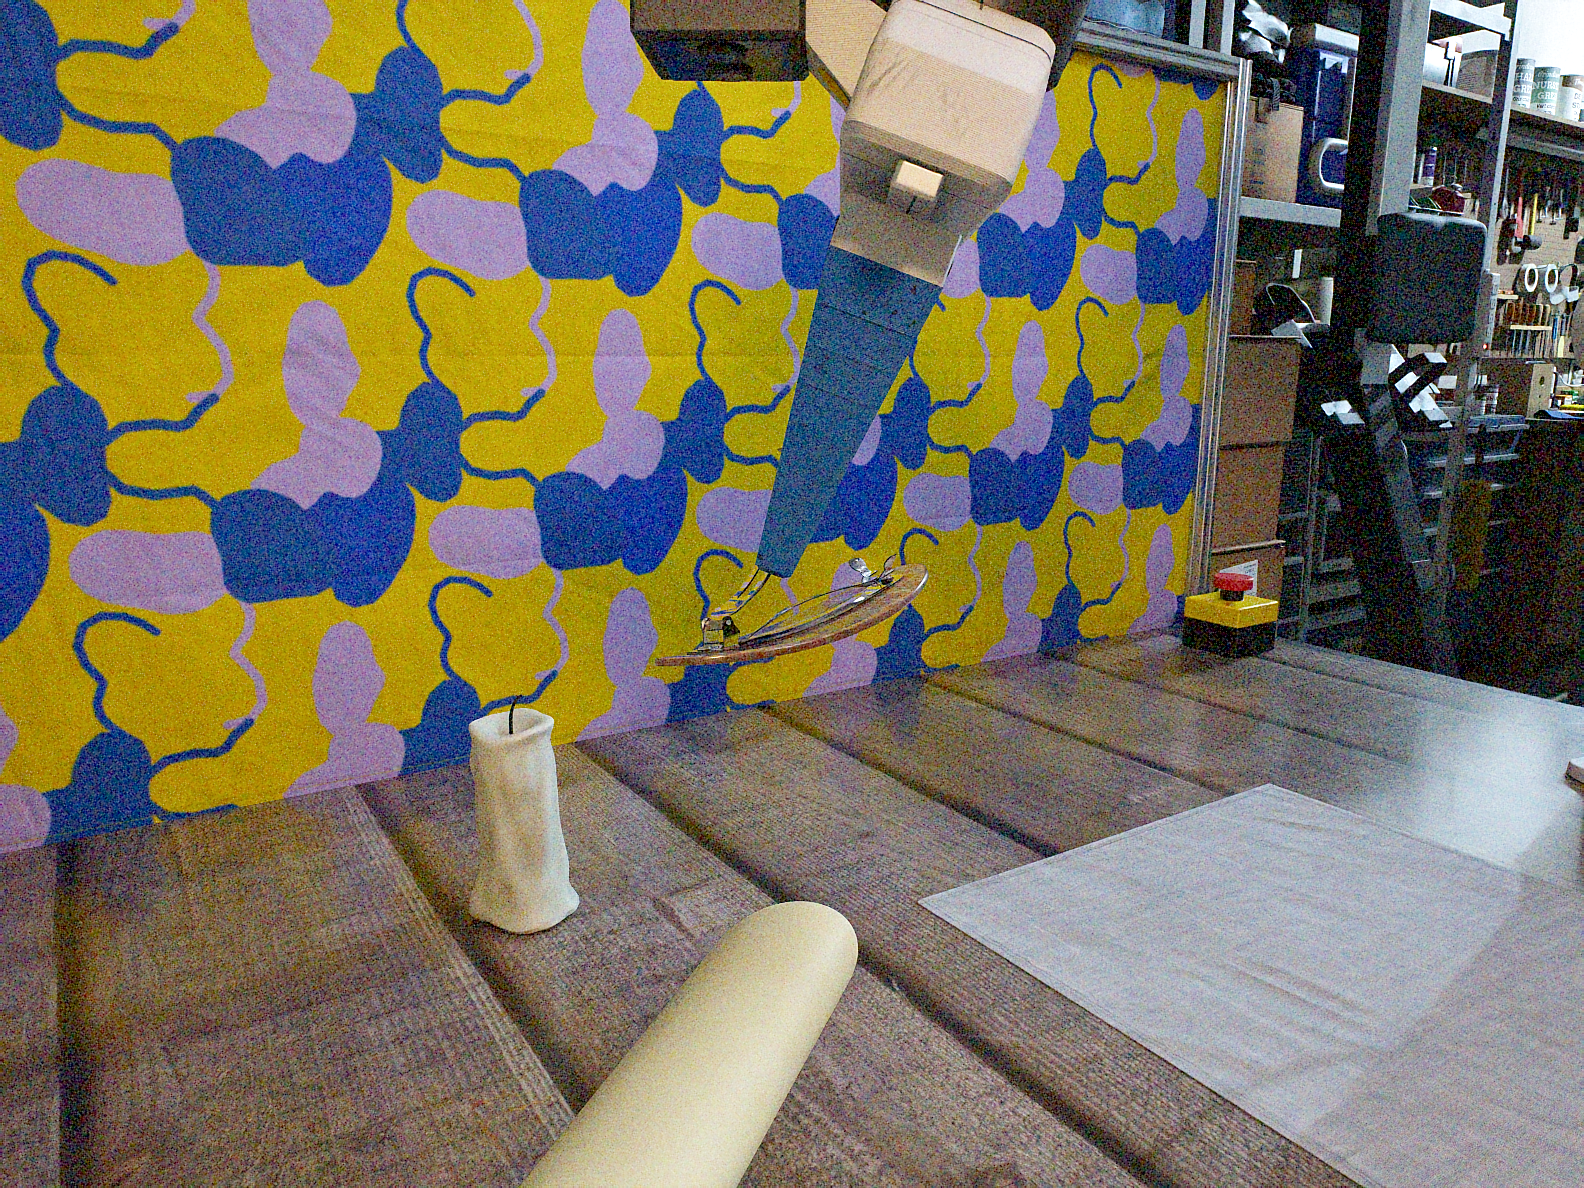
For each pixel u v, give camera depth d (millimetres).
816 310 255
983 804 775
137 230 675
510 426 823
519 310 812
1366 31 2056
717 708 969
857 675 1049
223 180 695
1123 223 1134
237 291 710
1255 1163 431
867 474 1013
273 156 708
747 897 641
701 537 930
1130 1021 521
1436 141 3848
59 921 612
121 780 725
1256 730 931
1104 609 1226
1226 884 657
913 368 1020
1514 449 3853
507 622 850
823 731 925
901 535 1048
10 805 693
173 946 586
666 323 877
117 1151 435
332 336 746
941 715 967
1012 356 1084
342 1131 447
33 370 660
